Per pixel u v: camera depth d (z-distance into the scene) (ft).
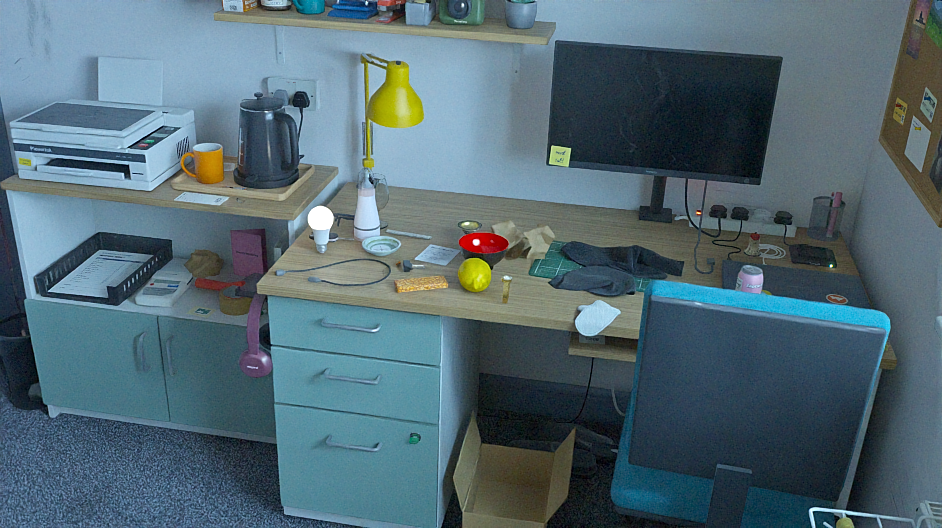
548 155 7.863
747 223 8.194
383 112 7.473
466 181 8.927
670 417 5.795
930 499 5.781
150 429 9.360
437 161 8.896
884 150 7.695
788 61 7.924
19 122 8.205
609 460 9.084
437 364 7.124
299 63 8.739
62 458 8.895
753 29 7.868
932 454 5.833
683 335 5.469
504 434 9.491
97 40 9.021
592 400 9.632
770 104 7.347
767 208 8.493
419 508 7.754
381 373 7.255
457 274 7.272
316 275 7.170
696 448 5.865
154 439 9.220
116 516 8.193
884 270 7.313
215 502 8.402
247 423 8.969
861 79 7.876
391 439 7.506
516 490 8.673
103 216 9.747
